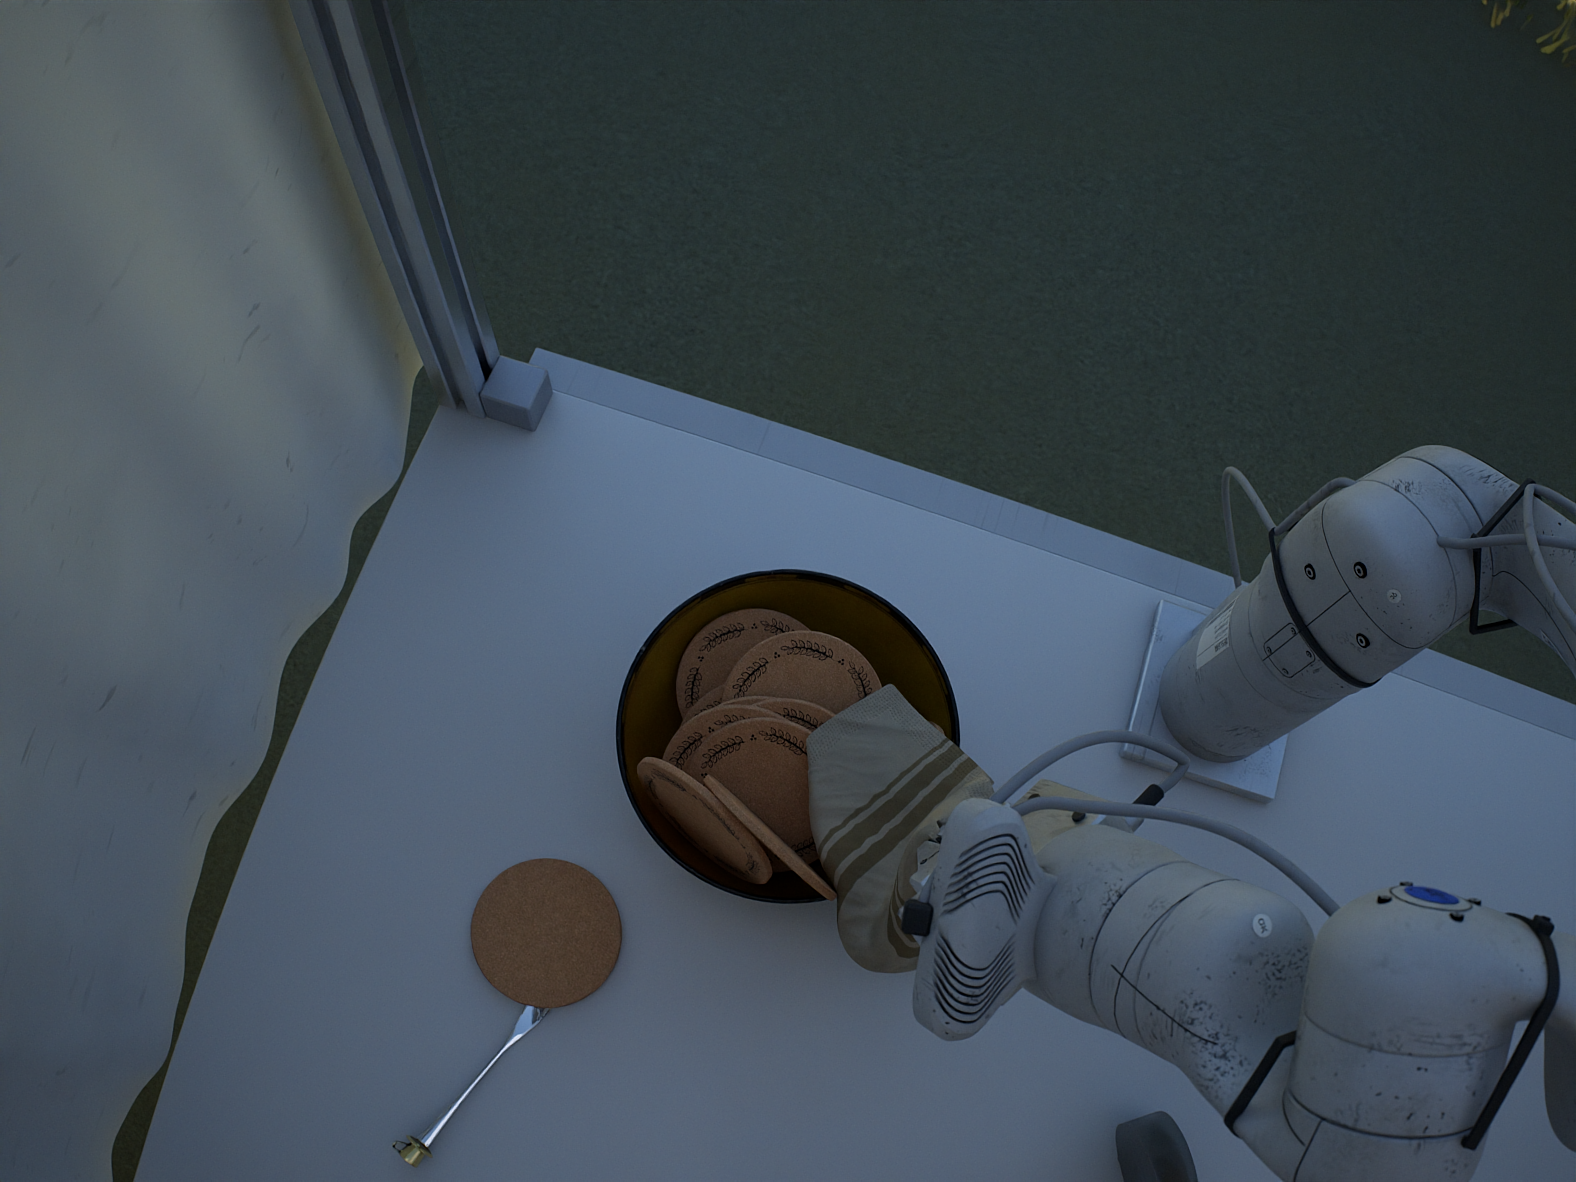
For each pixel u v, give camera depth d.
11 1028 0.555
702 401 0.953
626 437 0.936
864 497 0.932
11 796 0.548
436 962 0.801
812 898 0.734
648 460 0.931
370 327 0.808
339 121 0.618
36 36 0.388
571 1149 0.766
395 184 0.663
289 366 0.710
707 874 0.746
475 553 0.898
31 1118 0.608
